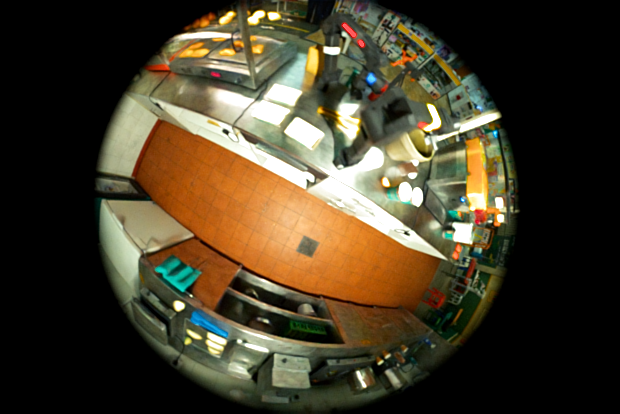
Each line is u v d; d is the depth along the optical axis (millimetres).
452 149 543
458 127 213
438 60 1062
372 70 302
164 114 764
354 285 1617
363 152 369
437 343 698
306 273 1508
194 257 917
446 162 583
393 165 660
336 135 603
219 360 479
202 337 474
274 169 1336
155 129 1097
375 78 324
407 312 1556
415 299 1896
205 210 1317
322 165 590
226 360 491
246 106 530
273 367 432
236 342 491
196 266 839
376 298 1693
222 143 1238
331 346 641
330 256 1556
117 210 478
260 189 1428
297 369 458
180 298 471
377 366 661
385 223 1123
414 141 568
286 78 561
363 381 418
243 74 426
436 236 746
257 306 921
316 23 1461
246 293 1225
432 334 879
